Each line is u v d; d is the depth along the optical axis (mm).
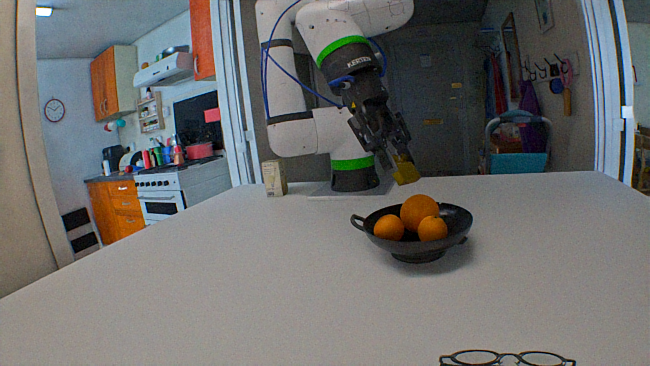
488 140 1358
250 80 1383
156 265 566
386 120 507
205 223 821
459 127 4082
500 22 2377
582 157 1047
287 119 839
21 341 278
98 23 1910
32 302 392
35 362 245
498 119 1270
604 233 405
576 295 289
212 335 345
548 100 1455
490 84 2887
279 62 838
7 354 244
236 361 297
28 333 300
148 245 685
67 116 2443
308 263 529
